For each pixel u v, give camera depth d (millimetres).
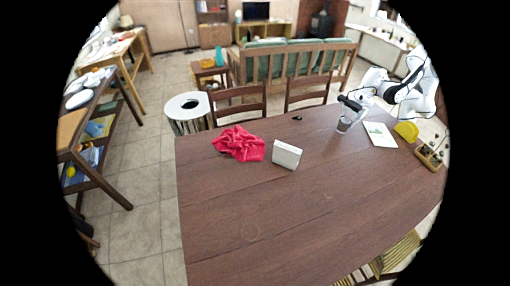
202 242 567
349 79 3132
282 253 545
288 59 2138
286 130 968
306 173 767
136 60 2682
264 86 1100
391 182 728
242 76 2007
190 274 496
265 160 818
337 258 528
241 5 3949
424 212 614
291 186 722
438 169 767
